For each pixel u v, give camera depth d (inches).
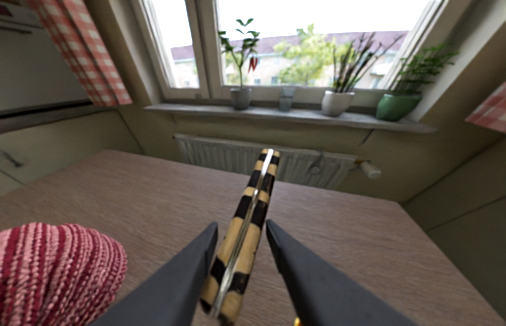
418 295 5.99
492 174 14.65
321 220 9.83
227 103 26.84
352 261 7.44
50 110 22.15
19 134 18.75
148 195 12.13
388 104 15.45
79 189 12.70
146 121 32.13
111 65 20.06
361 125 16.27
